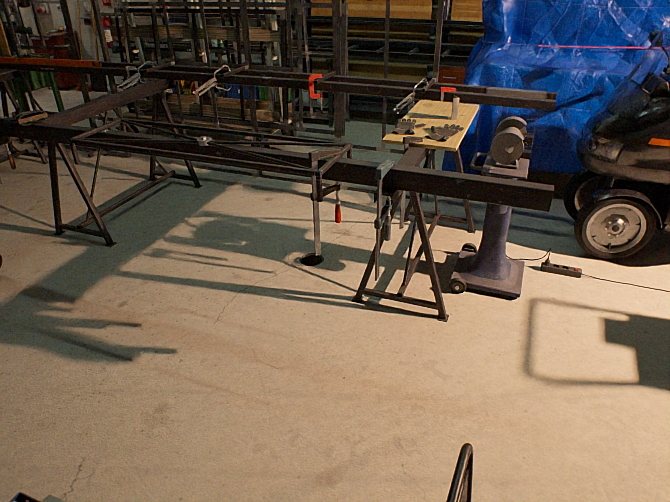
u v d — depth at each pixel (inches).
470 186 75.96
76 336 103.39
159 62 190.50
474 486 73.33
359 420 84.29
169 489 73.33
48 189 169.86
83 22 291.12
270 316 108.76
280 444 80.25
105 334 103.92
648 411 84.58
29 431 82.27
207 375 93.64
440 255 129.71
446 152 157.25
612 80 135.99
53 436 81.46
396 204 97.38
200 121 194.54
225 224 145.78
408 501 71.48
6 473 75.26
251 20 253.52
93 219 140.58
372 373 93.74
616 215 120.90
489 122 152.79
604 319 106.36
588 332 102.81
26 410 86.19
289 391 90.08
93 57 301.27
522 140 95.72
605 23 138.42
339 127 155.65
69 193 166.60
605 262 125.92
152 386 91.26
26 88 203.39
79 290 117.76
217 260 128.76
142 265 127.06
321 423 83.83
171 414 85.62
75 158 94.44
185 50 231.48
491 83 148.13
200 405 87.35
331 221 146.63
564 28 143.70
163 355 98.38
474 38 218.35
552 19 143.50
